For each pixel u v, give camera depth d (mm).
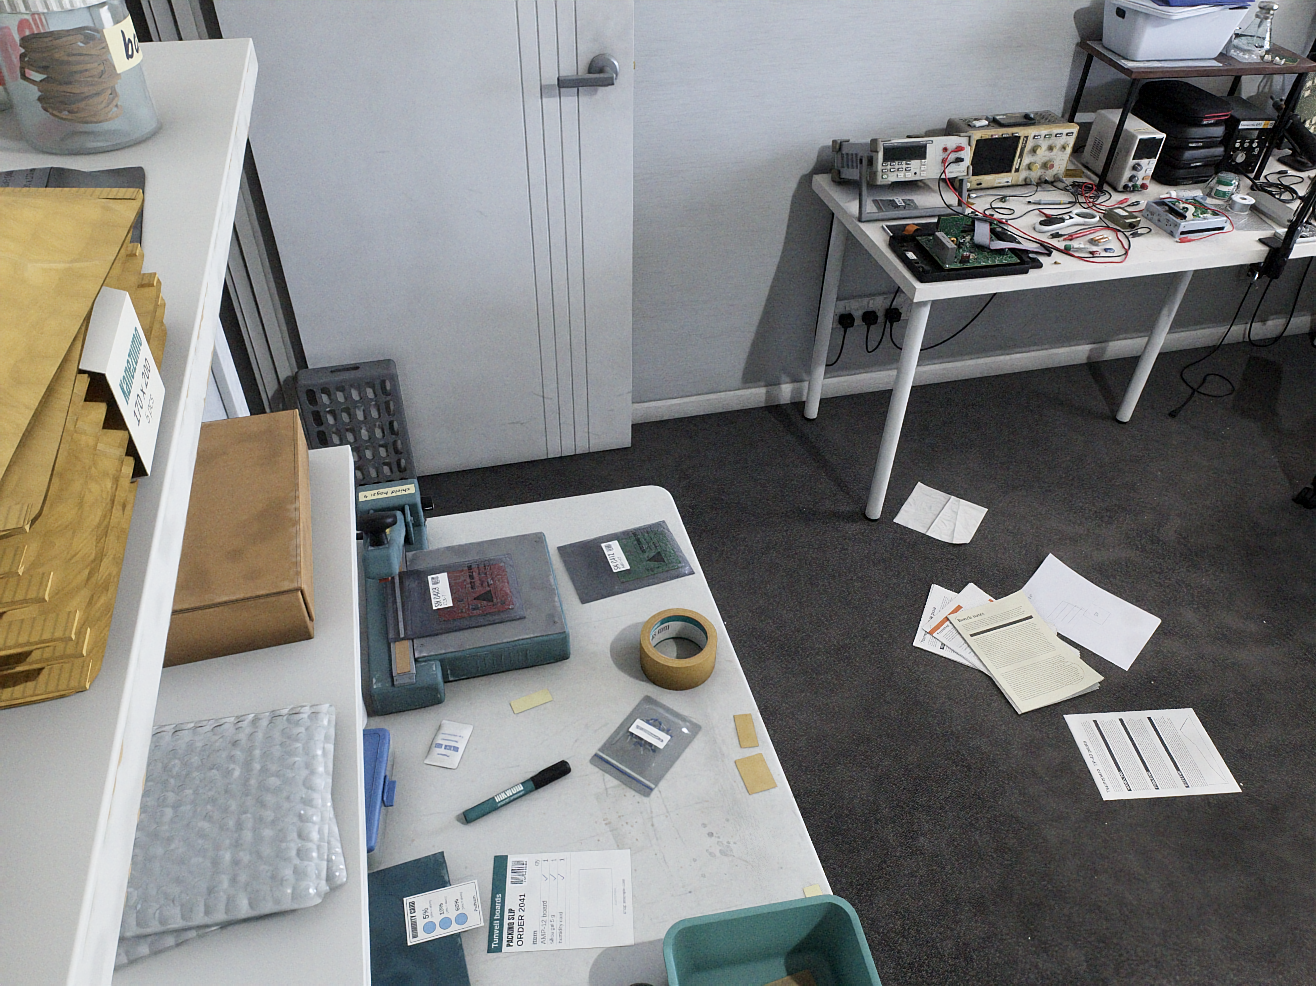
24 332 239
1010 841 1878
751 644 2236
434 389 2476
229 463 704
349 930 501
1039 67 2461
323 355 2333
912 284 2044
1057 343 3111
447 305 2331
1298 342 3316
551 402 2596
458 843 1053
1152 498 2669
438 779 1112
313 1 1844
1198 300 3147
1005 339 3041
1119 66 2287
